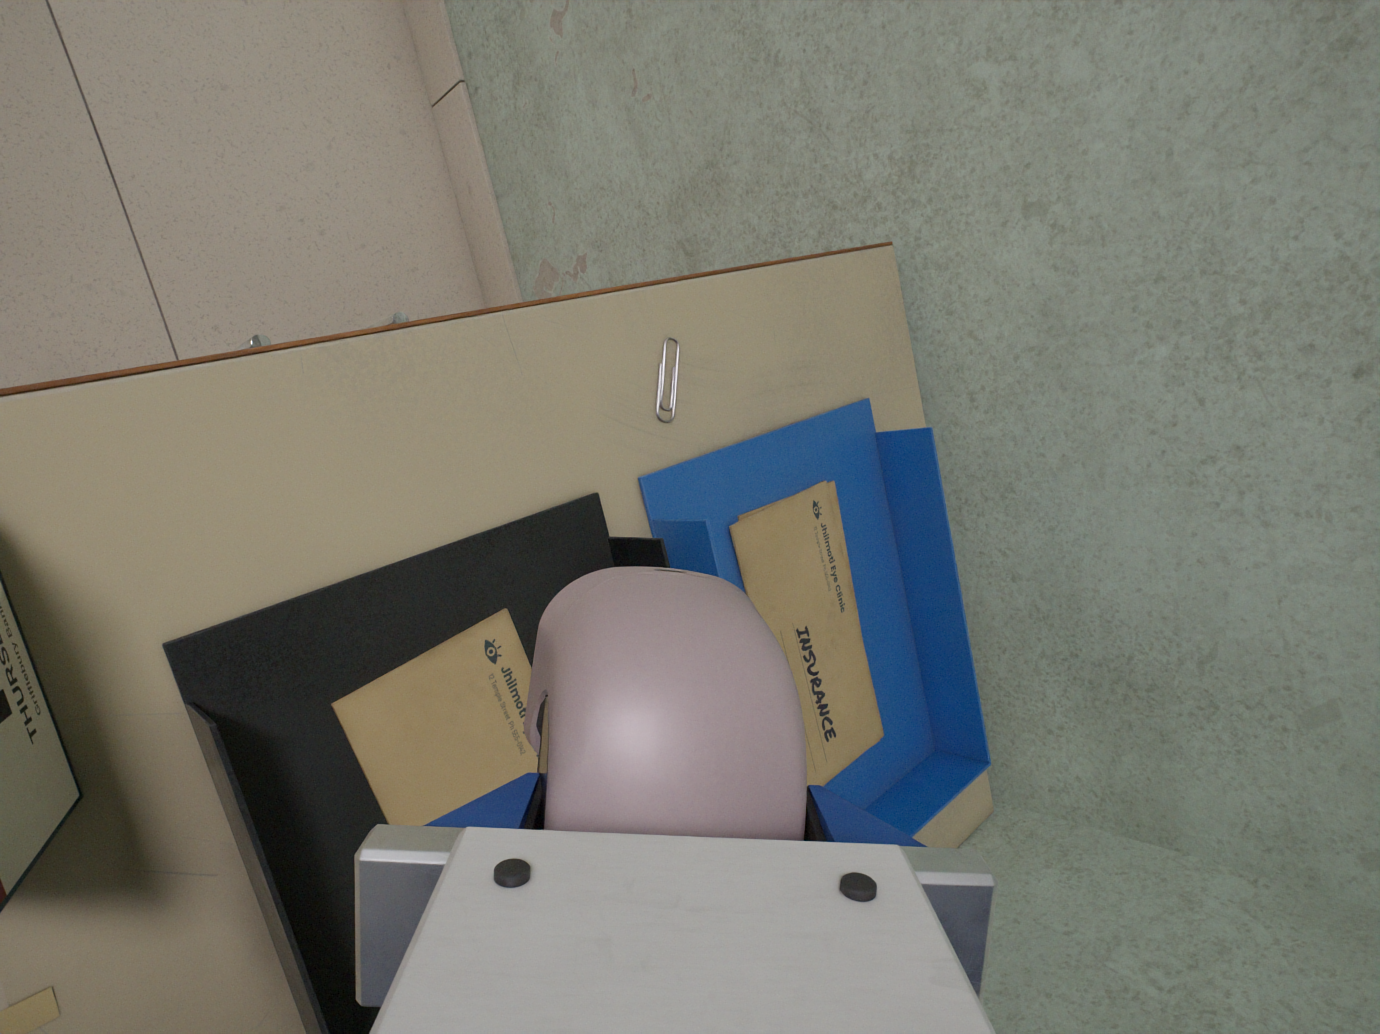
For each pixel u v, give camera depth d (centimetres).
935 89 70.1
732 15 82.8
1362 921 63.6
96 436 37.9
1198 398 62.5
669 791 18.9
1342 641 60.5
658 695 19.4
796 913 13.4
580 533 53.7
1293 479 59.6
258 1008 42.2
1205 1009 59.3
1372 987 58.4
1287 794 66.4
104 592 38.1
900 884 14.4
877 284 73.5
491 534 49.8
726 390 62.2
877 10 71.7
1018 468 74.9
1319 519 59.2
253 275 111.3
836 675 68.6
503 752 50.0
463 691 48.4
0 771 30.5
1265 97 54.5
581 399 54.2
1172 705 71.0
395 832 16.9
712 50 85.9
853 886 13.9
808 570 66.4
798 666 65.7
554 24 102.3
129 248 102.6
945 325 75.9
